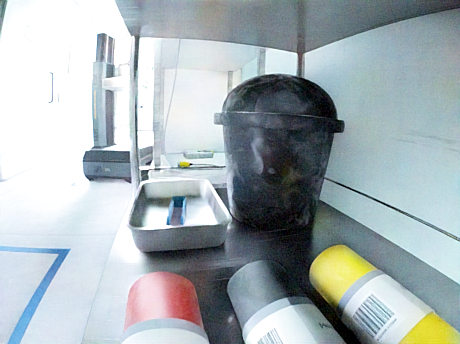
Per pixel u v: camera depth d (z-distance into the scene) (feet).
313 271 0.749
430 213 1.056
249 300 0.561
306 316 0.459
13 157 5.512
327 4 0.964
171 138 4.382
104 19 12.178
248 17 1.256
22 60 5.317
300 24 1.289
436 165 1.015
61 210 3.590
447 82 0.870
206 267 0.949
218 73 4.290
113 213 3.690
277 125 1.049
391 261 0.945
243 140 1.213
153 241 1.004
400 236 1.273
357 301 0.542
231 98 1.244
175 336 0.402
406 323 0.398
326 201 2.094
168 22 1.321
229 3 1.073
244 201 1.334
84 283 1.947
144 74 26.445
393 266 0.903
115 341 0.531
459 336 0.295
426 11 0.716
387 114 1.350
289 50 1.890
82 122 12.488
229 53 2.678
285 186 1.210
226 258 1.023
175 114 4.284
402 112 1.225
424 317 0.389
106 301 0.688
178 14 1.205
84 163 5.313
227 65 3.350
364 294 0.540
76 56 10.340
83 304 1.673
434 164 1.028
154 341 0.379
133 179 1.793
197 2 1.058
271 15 1.202
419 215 1.135
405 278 0.804
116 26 13.735
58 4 6.596
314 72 2.132
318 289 0.723
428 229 1.064
